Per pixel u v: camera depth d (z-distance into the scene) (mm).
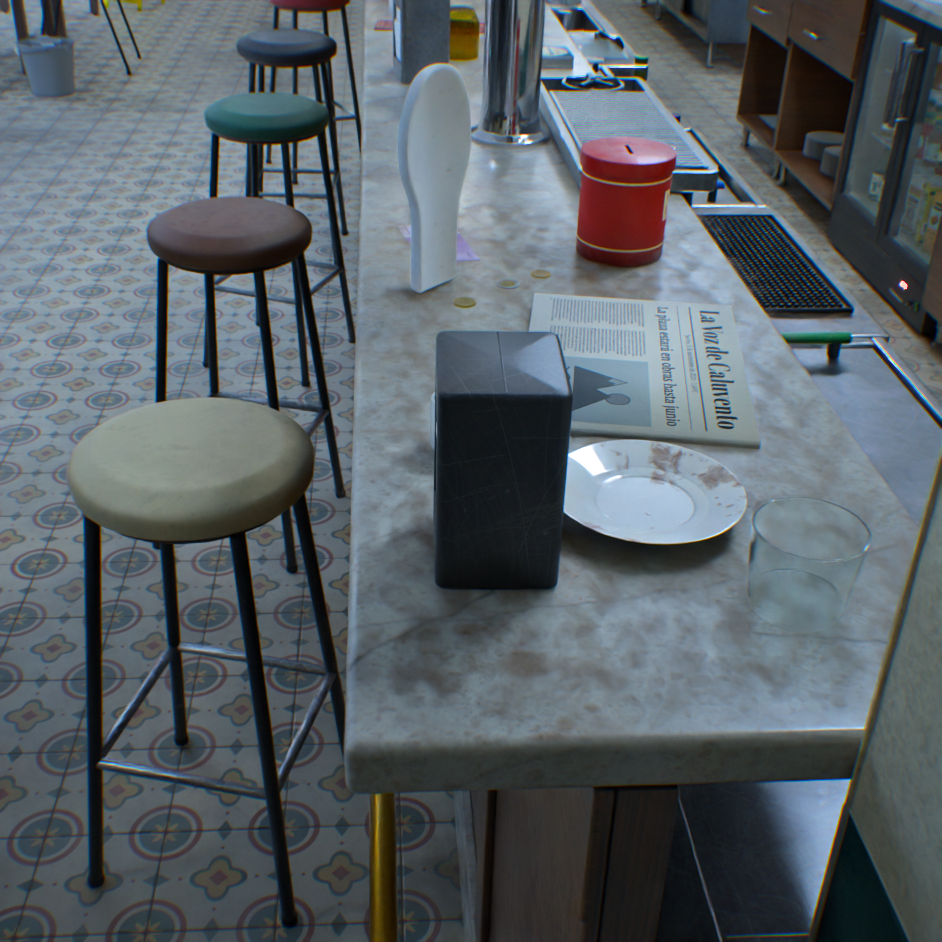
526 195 1546
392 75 2109
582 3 3944
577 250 1364
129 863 1964
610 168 1277
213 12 8398
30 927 1854
